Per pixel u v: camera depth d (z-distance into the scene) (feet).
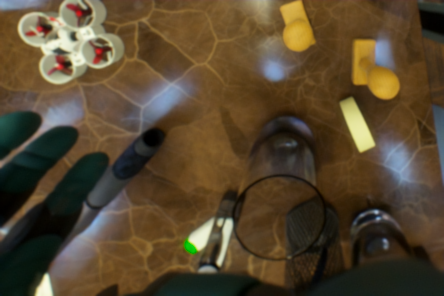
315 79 0.779
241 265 0.826
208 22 0.736
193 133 0.768
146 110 0.750
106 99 0.738
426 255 0.834
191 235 0.785
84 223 0.618
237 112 0.771
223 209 0.723
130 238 0.788
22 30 0.666
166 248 0.800
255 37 0.751
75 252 0.779
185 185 0.783
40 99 0.724
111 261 0.791
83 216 0.612
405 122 0.817
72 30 0.665
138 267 0.800
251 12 0.743
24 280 0.180
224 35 0.744
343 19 0.765
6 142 0.190
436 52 3.604
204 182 0.787
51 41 0.677
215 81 0.756
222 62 0.752
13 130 0.195
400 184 0.839
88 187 0.243
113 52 0.684
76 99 0.731
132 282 0.804
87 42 0.690
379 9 0.771
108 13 0.713
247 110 0.773
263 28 0.750
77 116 0.736
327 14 0.760
